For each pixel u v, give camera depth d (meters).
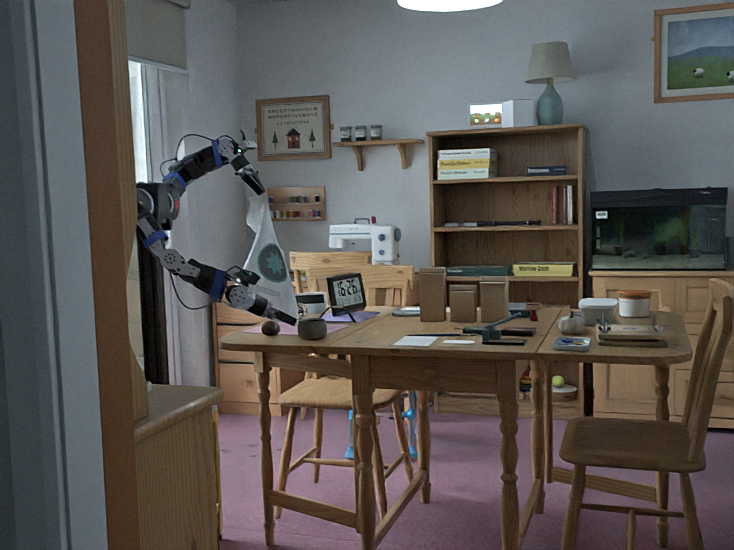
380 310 3.134
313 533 2.947
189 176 2.979
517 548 2.384
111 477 0.945
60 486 0.870
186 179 2.973
